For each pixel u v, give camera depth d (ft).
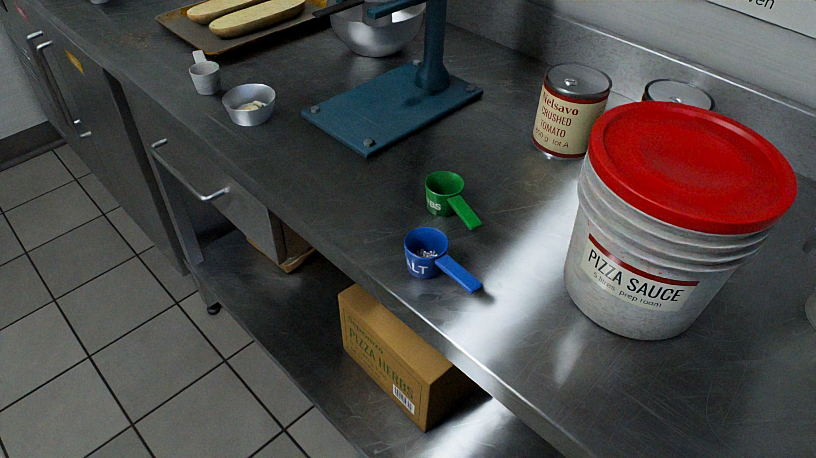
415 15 3.677
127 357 5.221
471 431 3.936
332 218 2.419
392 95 3.127
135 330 5.455
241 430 4.715
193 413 4.817
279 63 3.481
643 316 1.856
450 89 3.189
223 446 4.603
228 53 3.544
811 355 1.919
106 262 6.124
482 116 3.052
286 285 4.918
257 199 2.690
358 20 3.780
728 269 1.621
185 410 4.835
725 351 1.933
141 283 5.909
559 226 2.405
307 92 3.216
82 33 3.816
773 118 2.690
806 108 2.583
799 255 2.294
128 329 5.460
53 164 7.452
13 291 5.782
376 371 4.073
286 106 3.098
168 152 3.578
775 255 2.293
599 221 1.760
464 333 1.982
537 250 2.295
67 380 5.017
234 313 4.678
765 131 2.750
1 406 4.790
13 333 5.381
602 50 3.209
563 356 1.915
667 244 1.603
